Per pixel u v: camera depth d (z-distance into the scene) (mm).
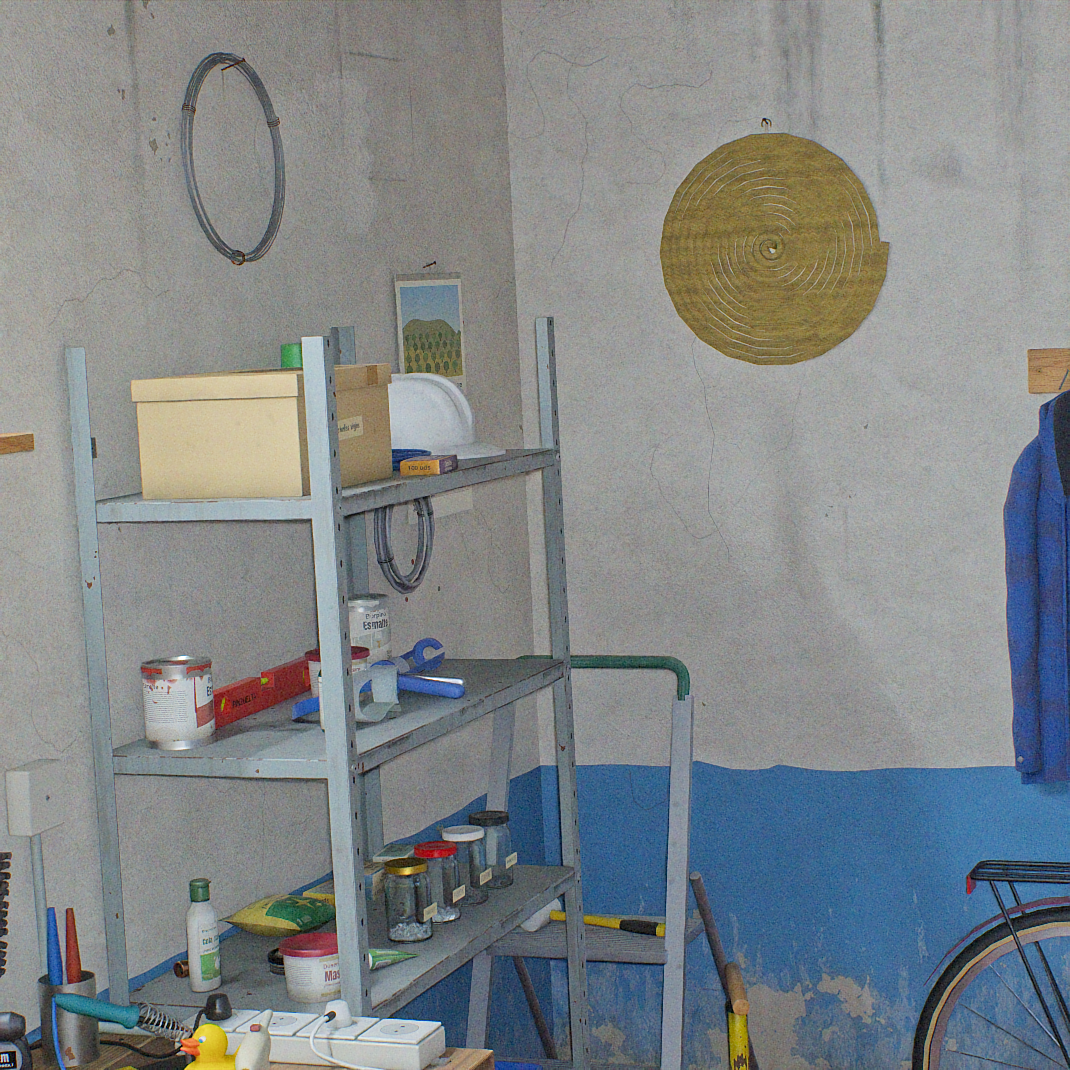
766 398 5028
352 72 4452
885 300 4921
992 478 4885
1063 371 4796
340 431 3580
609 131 5081
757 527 5065
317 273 4311
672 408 5100
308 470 3483
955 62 4821
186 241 3878
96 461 3620
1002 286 4837
